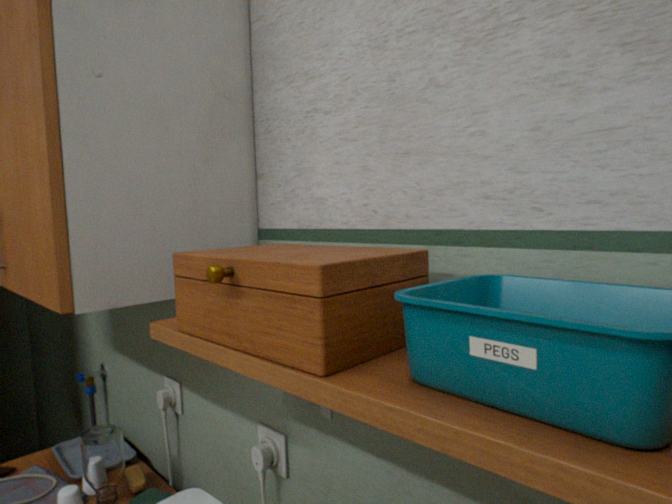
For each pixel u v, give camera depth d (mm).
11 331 2185
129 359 1314
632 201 416
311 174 713
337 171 674
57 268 599
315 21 679
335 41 655
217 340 525
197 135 729
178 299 582
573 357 284
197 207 735
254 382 871
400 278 484
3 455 2180
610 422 273
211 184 751
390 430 349
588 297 414
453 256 551
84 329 1590
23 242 723
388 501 657
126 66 648
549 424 307
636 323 386
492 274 485
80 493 987
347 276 425
